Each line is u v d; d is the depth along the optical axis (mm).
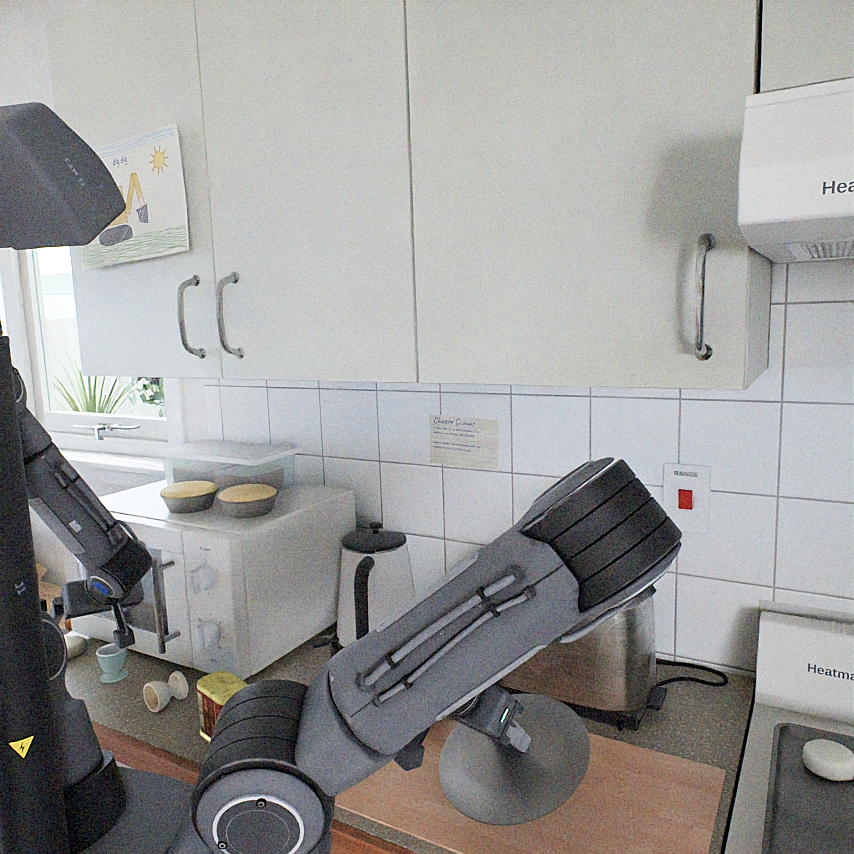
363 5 1001
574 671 1063
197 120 1187
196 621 1223
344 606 1270
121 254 1296
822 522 1097
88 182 561
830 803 853
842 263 1035
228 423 1707
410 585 1284
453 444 1402
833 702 1046
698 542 1195
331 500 1390
